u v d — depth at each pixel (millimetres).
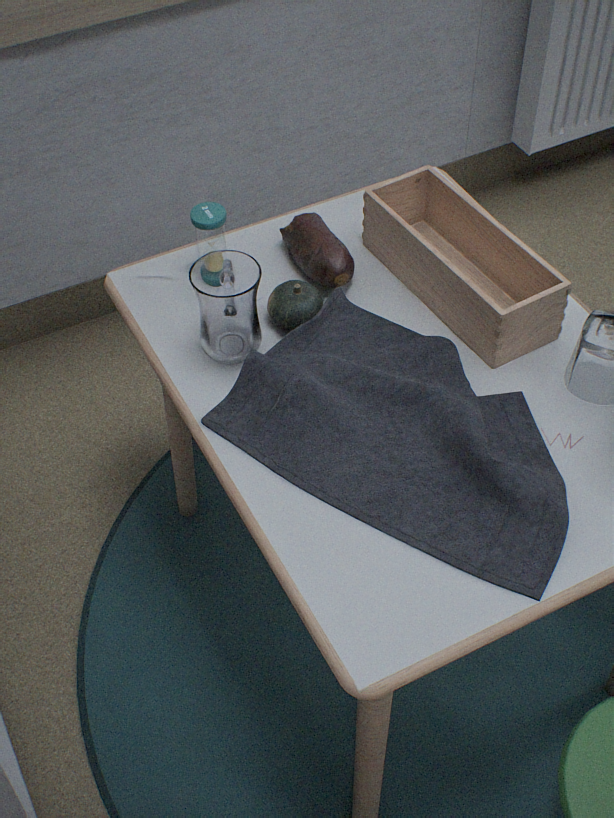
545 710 1572
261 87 1997
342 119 2140
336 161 2207
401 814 1470
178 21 1827
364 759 1282
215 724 1564
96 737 1553
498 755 1526
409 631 1081
